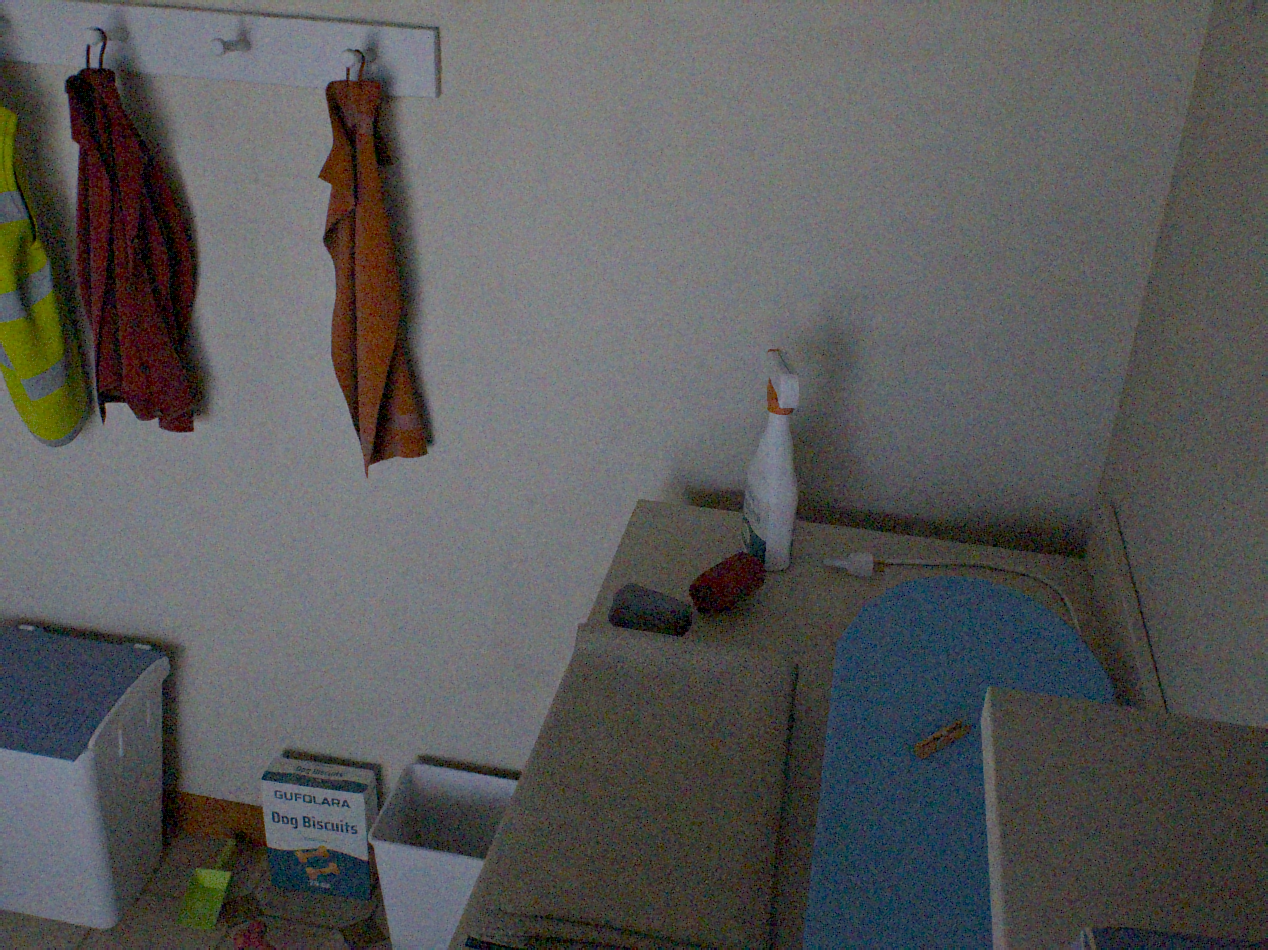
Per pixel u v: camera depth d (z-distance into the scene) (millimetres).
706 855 1184
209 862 2438
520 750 2256
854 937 1046
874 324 1796
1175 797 494
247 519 2156
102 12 1801
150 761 2286
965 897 1091
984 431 1832
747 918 1124
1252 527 1136
